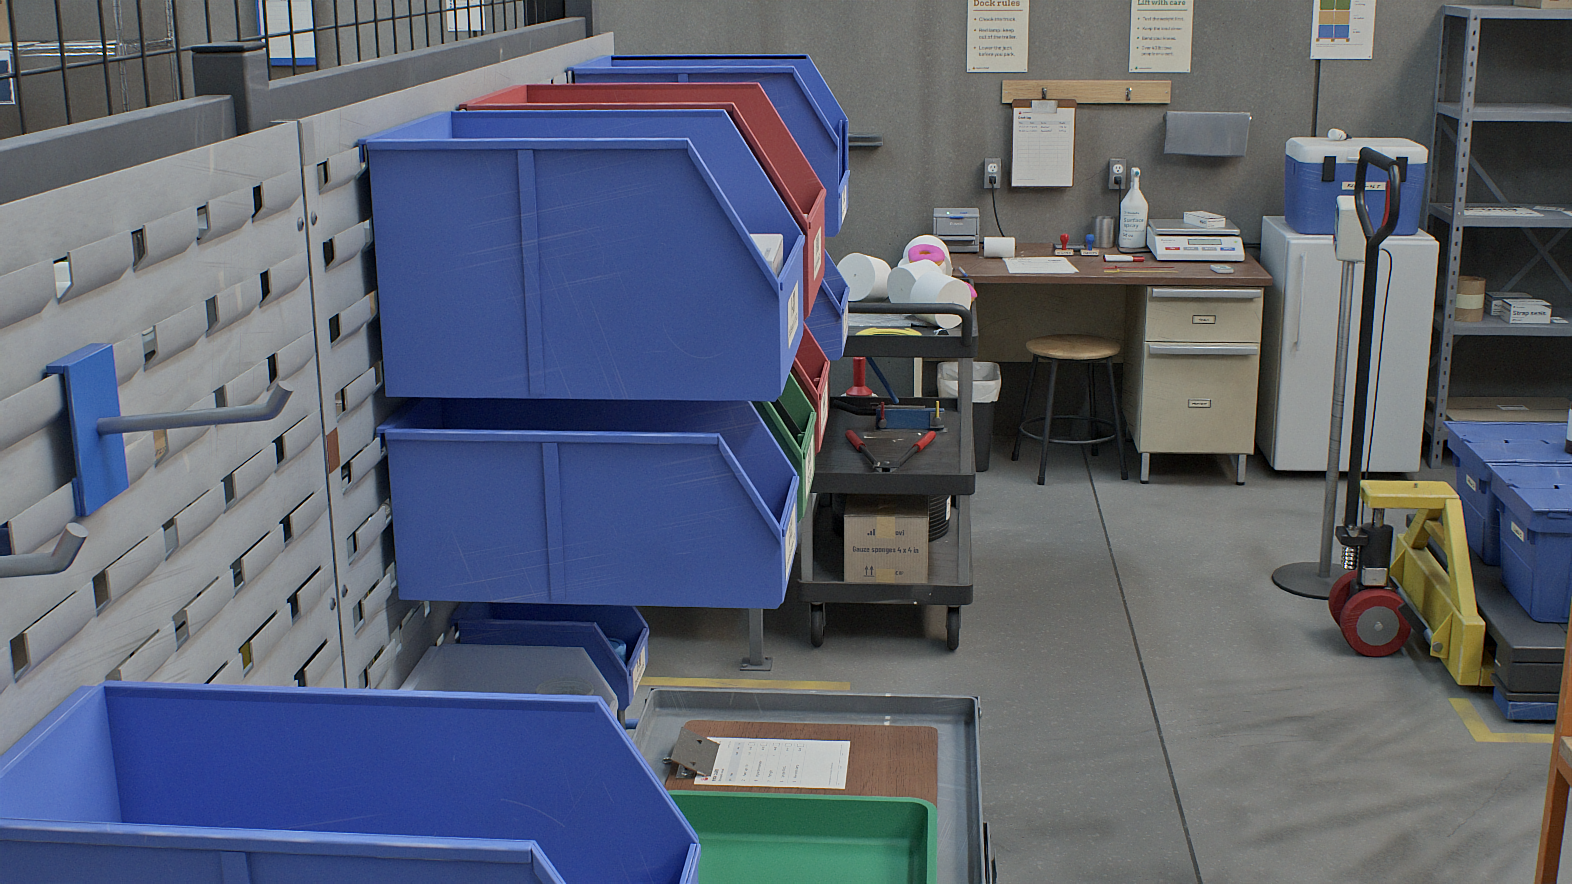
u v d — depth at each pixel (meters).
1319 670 4.521
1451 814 3.762
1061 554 5.401
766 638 4.774
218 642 0.965
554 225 1.178
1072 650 4.671
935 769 2.105
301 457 1.091
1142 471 6.077
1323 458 6.058
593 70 1.829
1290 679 4.469
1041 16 6.265
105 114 6.652
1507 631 4.220
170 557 0.900
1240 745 4.106
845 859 1.900
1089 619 4.882
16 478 0.747
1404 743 4.101
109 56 6.589
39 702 0.768
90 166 0.862
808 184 1.615
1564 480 4.367
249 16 6.503
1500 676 4.227
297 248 1.078
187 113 0.975
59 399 0.767
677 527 1.224
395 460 1.228
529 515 1.231
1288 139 6.308
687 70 1.821
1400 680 4.452
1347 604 4.593
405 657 1.313
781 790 2.057
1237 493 5.974
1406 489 4.546
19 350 0.748
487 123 1.363
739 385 1.197
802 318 1.378
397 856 0.659
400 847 0.658
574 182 1.169
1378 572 4.559
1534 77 6.174
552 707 0.783
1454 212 5.972
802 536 4.584
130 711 0.802
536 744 0.789
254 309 1.011
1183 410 5.957
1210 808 3.809
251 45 1.040
